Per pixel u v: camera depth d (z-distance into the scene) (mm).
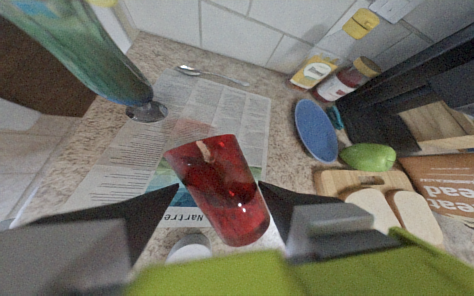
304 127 237
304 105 261
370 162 190
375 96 297
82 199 111
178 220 126
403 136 345
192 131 168
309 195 77
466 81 166
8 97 786
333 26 202
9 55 877
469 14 184
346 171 212
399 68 228
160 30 208
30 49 935
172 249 112
